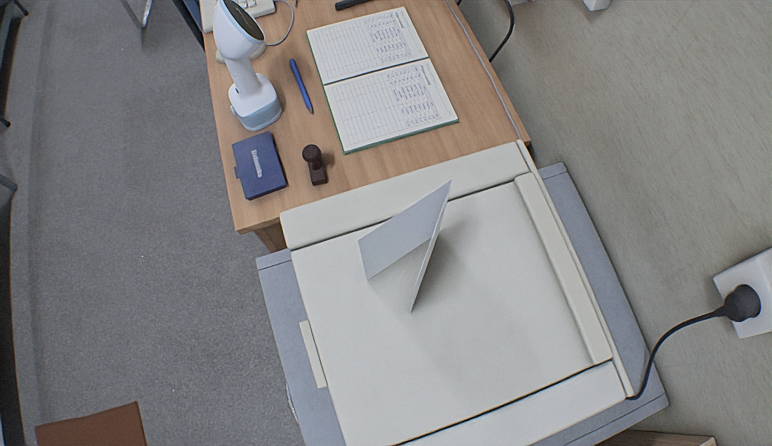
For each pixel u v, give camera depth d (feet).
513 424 1.582
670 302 2.049
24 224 4.965
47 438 4.025
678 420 2.162
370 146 2.619
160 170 5.259
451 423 1.595
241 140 2.637
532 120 2.983
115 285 4.722
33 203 5.075
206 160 5.313
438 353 1.688
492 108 2.740
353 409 1.607
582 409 1.599
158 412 4.240
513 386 1.643
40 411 4.145
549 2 2.305
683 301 1.946
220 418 4.253
